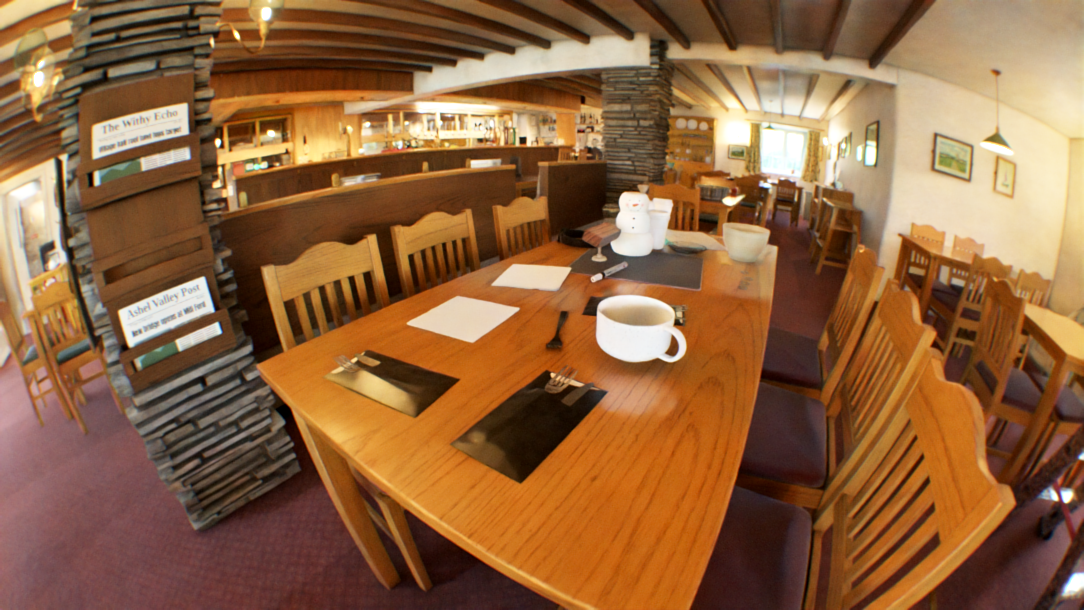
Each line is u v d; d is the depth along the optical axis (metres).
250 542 0.898
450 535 0.341
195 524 0.832
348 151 4.602
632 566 0.300
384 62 3.714
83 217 0.467
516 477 0.404
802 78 3.900
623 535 0.333
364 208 1.684
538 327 0.753
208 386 0.914
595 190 3.638
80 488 0.729
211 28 0.620
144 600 0.513
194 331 0.766
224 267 0.908
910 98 2.144
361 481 0.809
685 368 0.613
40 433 0.822
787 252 4.419
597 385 0.574
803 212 7.130
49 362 0.929
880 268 0.855
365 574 0.901
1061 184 1.253
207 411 0.908
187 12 0.528
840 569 0.420
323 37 2.326
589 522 0.350
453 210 2.185
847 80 3.334
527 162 7.559
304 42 2.451
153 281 0.641
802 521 0.601
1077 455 0.312
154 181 0.589
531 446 0.447
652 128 3.432
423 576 0.858
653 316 0.676
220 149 3.982
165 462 0.751
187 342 0.765
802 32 2.166
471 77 4.064
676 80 5.584
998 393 0.810
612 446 0.453
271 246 1.328
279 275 0.844
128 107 0.490
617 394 0.552
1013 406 0.761
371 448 0.434
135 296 0.639
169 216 0.692
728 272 1.090
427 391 0.543
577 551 0.318
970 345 1.663
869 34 1.731
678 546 0.316
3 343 1.197
